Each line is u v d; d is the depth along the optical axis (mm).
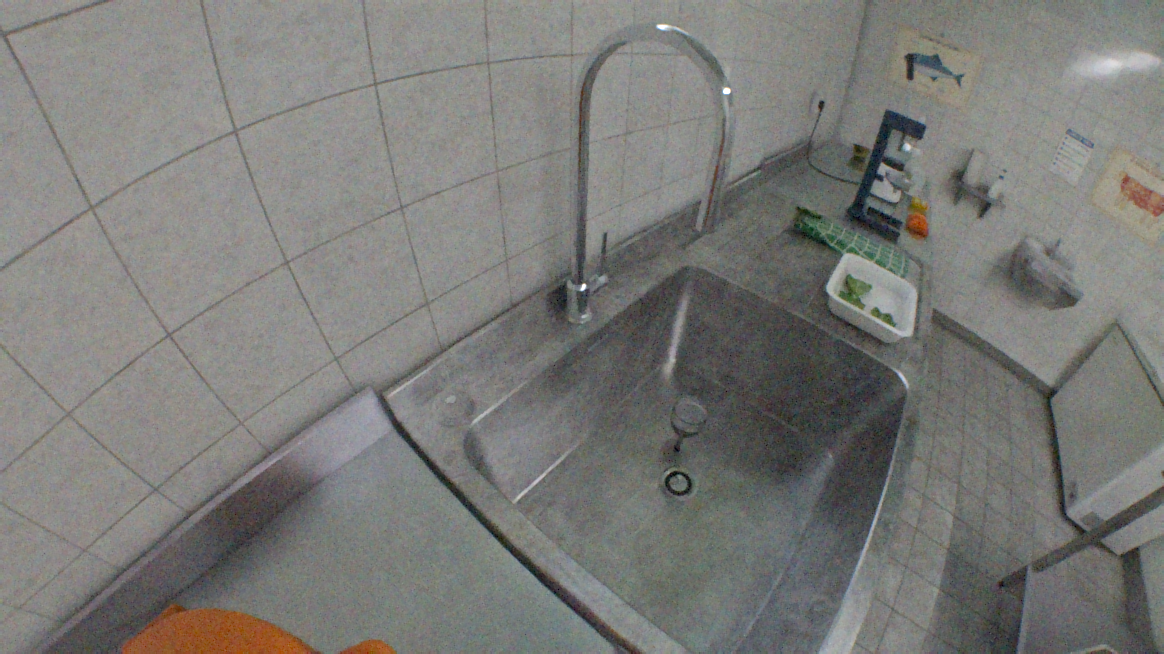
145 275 232
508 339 685
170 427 304
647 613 647
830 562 515
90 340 201
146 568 287
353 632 361
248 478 394
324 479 499
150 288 241
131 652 137
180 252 254
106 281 200
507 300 671
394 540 448
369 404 508
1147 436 745
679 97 724
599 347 770
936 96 1522
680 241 971
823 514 708
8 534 142
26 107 88
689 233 1005
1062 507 1196
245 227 298
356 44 282
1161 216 757
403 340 538
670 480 841
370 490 494
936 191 1848
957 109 1471
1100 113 821
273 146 280
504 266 622
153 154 192
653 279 846
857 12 1407
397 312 506
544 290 708
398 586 408
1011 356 1903
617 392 948
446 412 581
